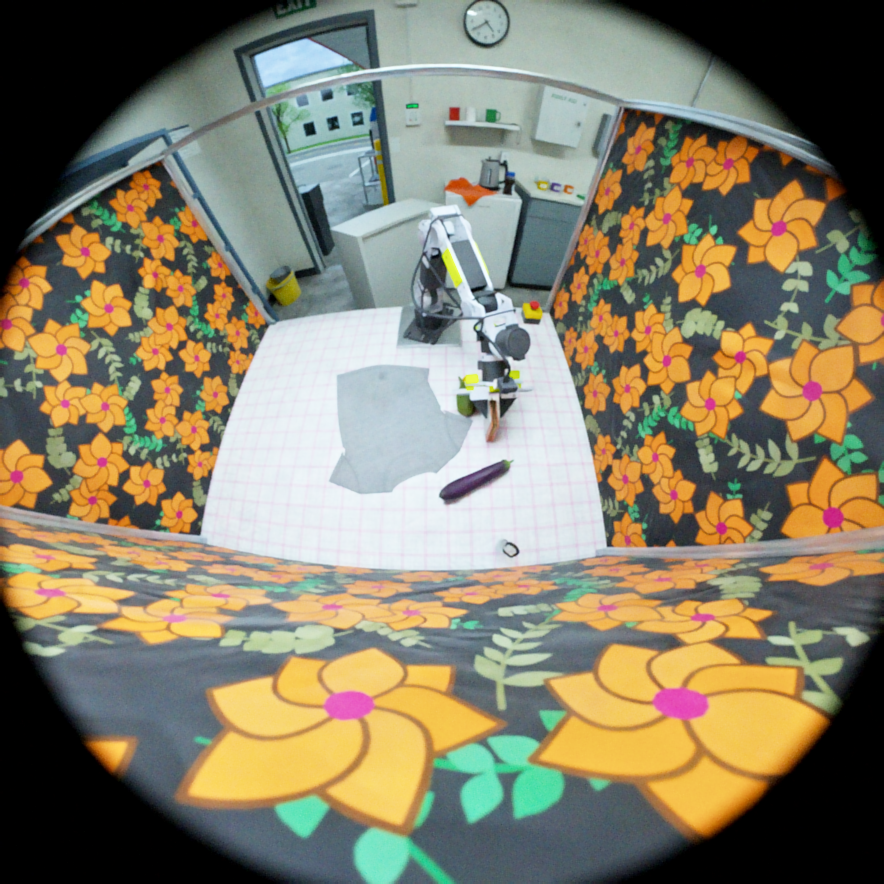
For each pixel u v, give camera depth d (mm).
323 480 640
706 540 282
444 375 776
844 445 92
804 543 122
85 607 59
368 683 98
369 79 222
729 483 251
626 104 215
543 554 573
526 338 444
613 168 358
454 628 187
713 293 243
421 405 728
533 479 649
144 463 389
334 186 4022
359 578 409
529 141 1134
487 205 1294
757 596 102
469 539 590
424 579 431
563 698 79
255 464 653
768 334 172
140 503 368
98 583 93
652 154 243
